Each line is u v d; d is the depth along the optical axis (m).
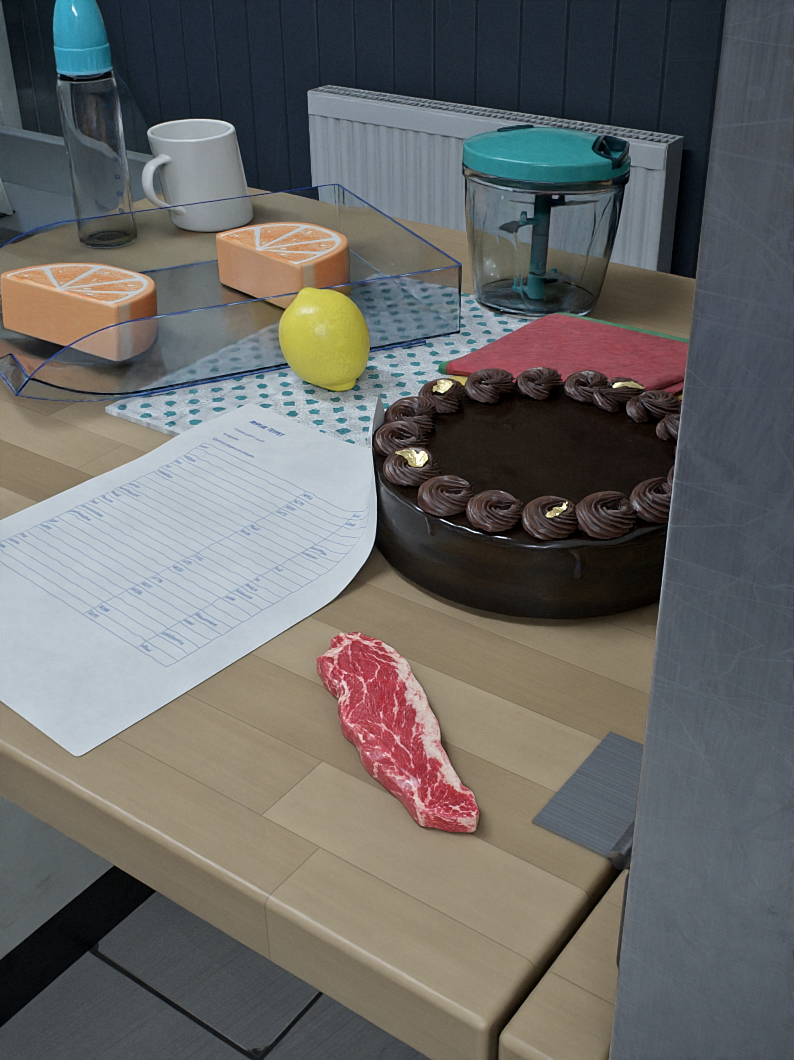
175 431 0.844
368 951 0.477
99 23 1.092
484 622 0.658
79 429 0.859
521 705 0.600
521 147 0.945
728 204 0.272
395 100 2.516
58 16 1.082
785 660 0.314
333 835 0.529
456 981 0.465
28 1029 1.530
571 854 0.518
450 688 0.612
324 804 0.545
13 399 0.901
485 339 0.969
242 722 0.593
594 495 0.647
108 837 0.556
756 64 0.256
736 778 0.340
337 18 2.594
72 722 0.594
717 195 0.273
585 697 0.604
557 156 0.932
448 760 0.554
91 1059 1.493
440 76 2.510
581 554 0.636
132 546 0.727
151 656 0.637
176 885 0.538
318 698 0.607
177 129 1.221
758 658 0.319
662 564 0.657
